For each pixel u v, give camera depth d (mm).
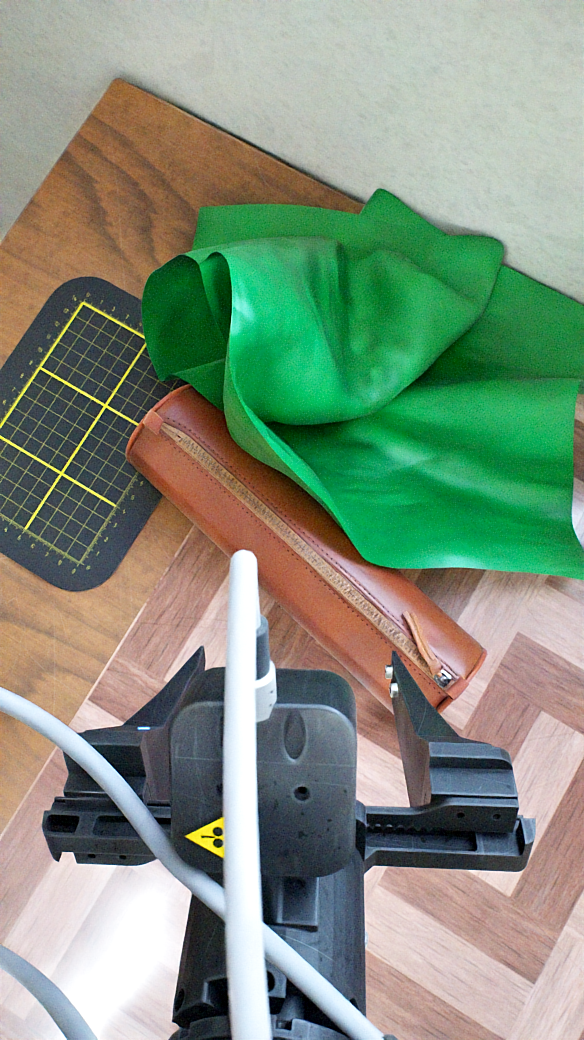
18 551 466
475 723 440
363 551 401
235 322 339
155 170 506
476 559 410
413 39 368
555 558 422
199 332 481
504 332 474
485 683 444
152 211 501
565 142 374
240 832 125
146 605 459
